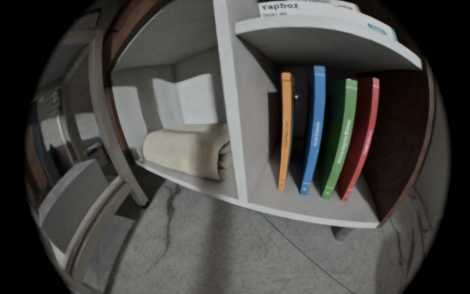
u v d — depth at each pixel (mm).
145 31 142
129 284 140
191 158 290
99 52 129
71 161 546
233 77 133
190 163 291
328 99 220
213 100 525
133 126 414
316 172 280
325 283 145
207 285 188
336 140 168
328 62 209
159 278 186
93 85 162
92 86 163
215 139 302
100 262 154
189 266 228
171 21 146
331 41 94
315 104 148
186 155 301
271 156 367
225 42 112
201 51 413
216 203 412
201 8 128
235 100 148
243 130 173
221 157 321
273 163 336
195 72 486
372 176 188
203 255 257
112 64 215
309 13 75
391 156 123
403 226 129
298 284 166
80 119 624
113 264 173
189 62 468
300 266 203
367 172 214
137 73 359
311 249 233
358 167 153
